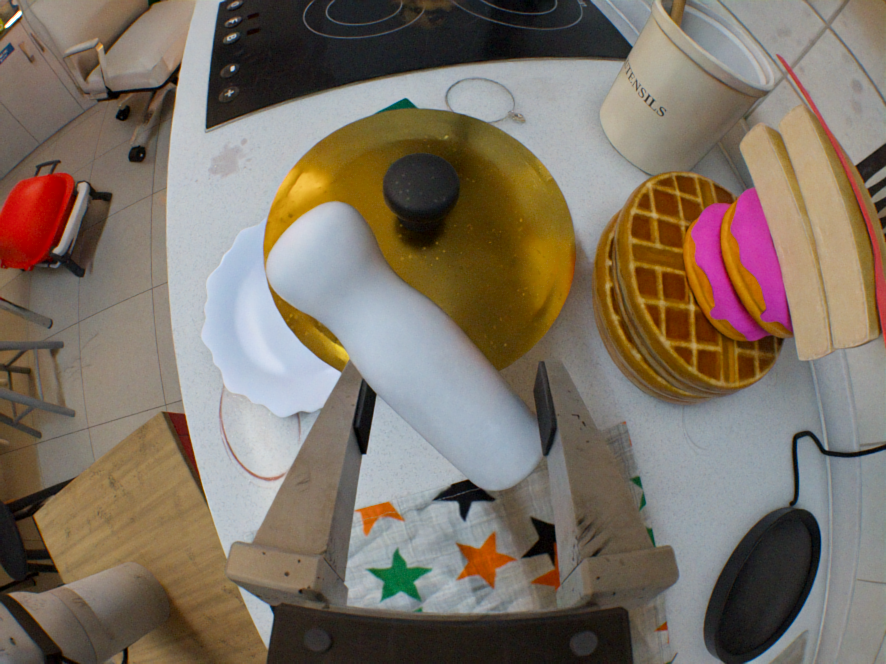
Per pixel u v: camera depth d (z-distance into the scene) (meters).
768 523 0.271
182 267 0.308
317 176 0.226
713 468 0.298
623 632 0.067
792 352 0.329
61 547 0.341
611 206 0.345
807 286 0.154
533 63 0.382
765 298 0.180
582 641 0.066
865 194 0.131
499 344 0.216
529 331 0.220
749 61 0.235
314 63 0.358
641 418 0.304
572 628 0.070
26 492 0.936
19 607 0.128
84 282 1.151
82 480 0.372
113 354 1.107
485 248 0.215
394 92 0.359
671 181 0.271
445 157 0.226
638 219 0.262
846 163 0.129
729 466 0.299
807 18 0.170
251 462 0.280
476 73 0.371
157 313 1.149
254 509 0.272
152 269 1.180
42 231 0.904
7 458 0.950
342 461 0.122
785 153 0.161
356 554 0.269
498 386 0.146
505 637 0.070
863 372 0.256
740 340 0.234
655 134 0.306
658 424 0.304
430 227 0.212
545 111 0.365
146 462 0.390
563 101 0.370
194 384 0.289
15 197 0.833
